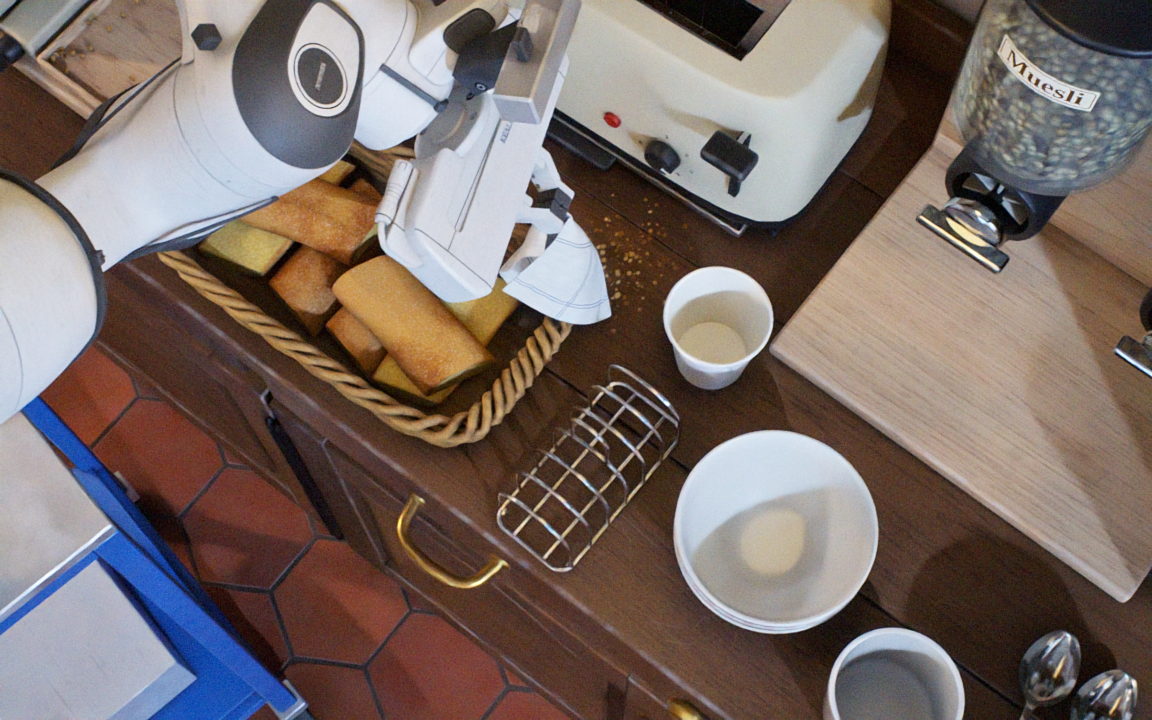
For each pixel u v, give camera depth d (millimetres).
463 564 1537
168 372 1842
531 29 939
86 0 1347
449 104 1058
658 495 1225
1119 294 1252
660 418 1239
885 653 1149
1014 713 1161
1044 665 1170
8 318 704
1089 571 1176
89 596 1796
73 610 1791
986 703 1164
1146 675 1169
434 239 1010
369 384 1254
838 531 1162
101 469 1974
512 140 1067
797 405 1248
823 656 1178
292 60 882
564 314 1193
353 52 919
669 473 1231
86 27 1347
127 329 1779
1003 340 1240
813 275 1287
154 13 1350
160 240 959
